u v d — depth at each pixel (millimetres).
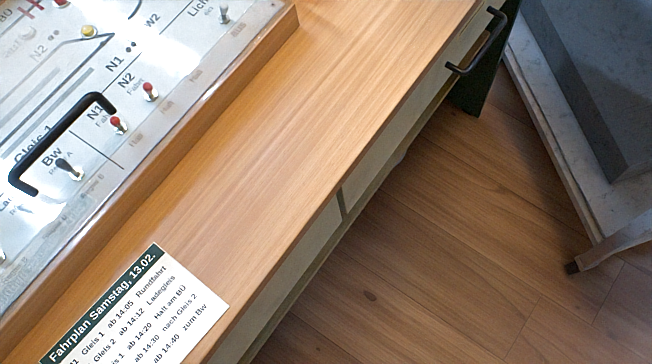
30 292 492
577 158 1228
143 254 545
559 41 1221
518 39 1330
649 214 955
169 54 575
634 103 1163
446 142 1476
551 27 1236
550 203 1425
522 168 1456
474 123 1497
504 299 1339
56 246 504
